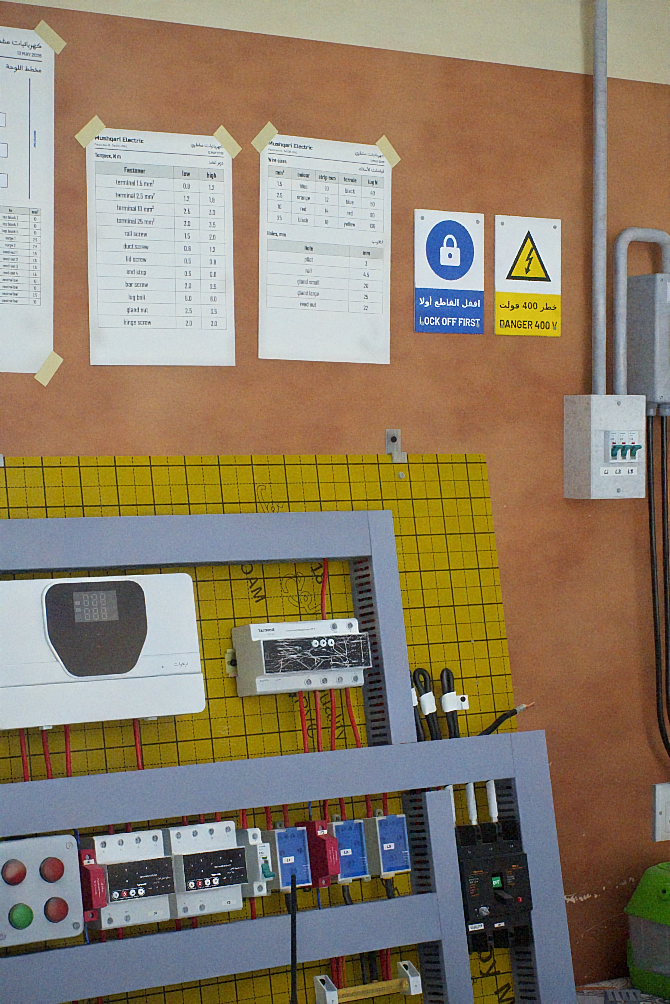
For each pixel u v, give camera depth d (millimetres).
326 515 2639
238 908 2485
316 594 2683
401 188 2799
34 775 2426
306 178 2714
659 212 3058
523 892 2698
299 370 2717
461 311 2856
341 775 2585
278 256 2692
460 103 2851
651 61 3041
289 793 2540
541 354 2941
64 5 2516
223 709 2579
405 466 2795
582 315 2981
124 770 2490
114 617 2432
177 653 2475
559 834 2982
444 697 2728
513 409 2916
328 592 2693
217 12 2634
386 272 2787
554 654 2968
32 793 2356
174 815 2449
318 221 2726
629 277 3009
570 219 2964
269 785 2527
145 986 2391
